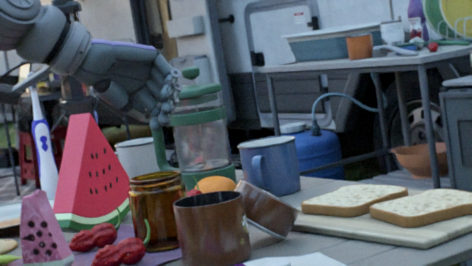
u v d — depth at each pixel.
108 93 1.102
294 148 1.378
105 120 6.382
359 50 3.012
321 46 3.236
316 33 3.208
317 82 4.257
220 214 1.004
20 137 6.637
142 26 5.731
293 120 4.505
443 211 1.032
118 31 5.954
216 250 1.007
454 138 2.674
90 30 6.313
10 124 12.537
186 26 4.788
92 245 1.184
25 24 1.018
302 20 4.291
